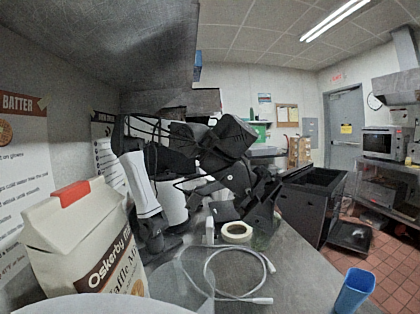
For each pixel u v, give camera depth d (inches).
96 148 15.78
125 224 9.94
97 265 5.86
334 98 103.67
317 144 118.68
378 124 67.13
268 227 11.64
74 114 12.22
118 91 22.09
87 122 14.47
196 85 107.96
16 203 5.41
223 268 15.62
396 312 14.36
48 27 5.51
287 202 56.60
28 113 6.71
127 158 16.95
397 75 39.85
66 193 6.45
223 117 11.04
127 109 23.66
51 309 2.60
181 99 37.06
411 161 39.98
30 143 6.98
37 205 4.74
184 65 15.93
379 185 55.10
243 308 10.23
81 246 5.35
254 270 14.79
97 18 6.52
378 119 66.69
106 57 11.46
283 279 12.77
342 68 87.32
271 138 117.94
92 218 7.06
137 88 22.15
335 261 44.05
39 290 5.04
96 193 9.05
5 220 4.40
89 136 14.86
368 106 72.68
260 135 111.93
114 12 6.47
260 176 11.62
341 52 75.33
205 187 12.38
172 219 23.17
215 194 34.64
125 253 8.84
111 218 8.41
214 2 47.81
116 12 6.52
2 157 4.80
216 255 17.94
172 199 23.35
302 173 67.94
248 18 57.78
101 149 16.89
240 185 11.56
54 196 5.95
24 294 3.87
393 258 32.26
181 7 7.15
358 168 66.33
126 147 16.97
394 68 49.01
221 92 103.47
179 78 20.00
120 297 4.05
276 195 10.57
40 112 7.80
